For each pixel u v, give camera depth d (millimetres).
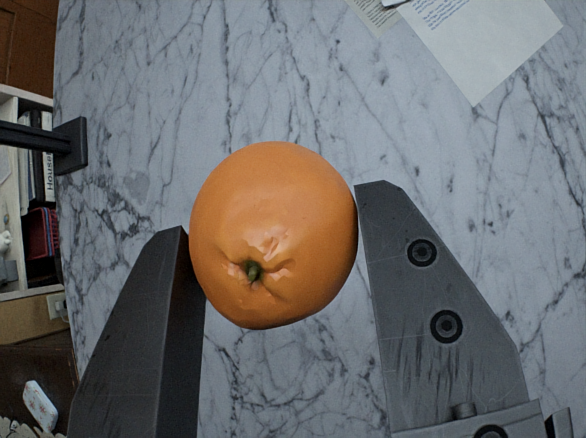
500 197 354
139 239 460
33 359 688
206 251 121
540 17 333
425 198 374
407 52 375
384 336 97
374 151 386
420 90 373
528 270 347
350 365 396
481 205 359
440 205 370
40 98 1179
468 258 364
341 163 395
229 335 431
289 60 407
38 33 1475
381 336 98
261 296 117
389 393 89
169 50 446
